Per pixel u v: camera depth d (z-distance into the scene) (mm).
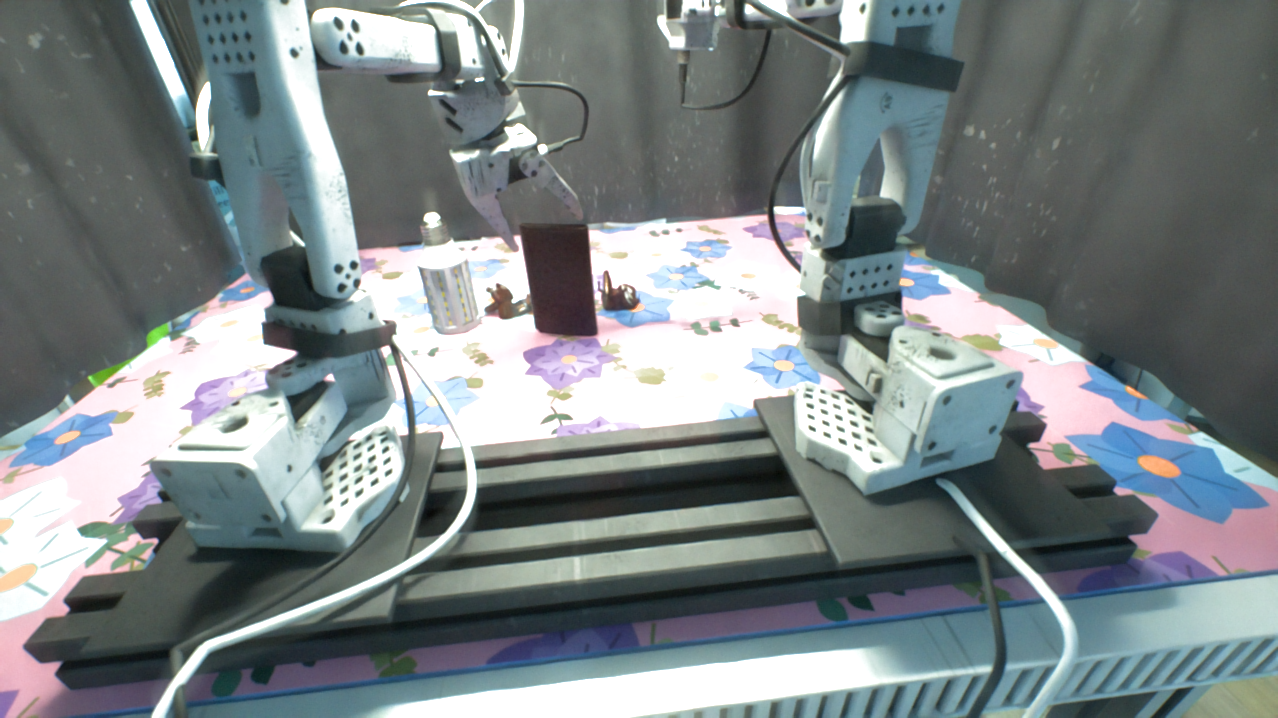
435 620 275
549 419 440
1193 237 397
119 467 421
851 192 284
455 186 817
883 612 282
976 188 603
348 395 330
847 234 300
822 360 350
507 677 268
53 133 532
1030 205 529
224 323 638
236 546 282
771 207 315
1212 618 272
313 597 256
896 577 283
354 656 279
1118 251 446
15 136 481
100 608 273
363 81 740
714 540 286
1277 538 305
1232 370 376
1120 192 438
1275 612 272
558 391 474
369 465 308
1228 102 362
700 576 268
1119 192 439
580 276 520
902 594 290
